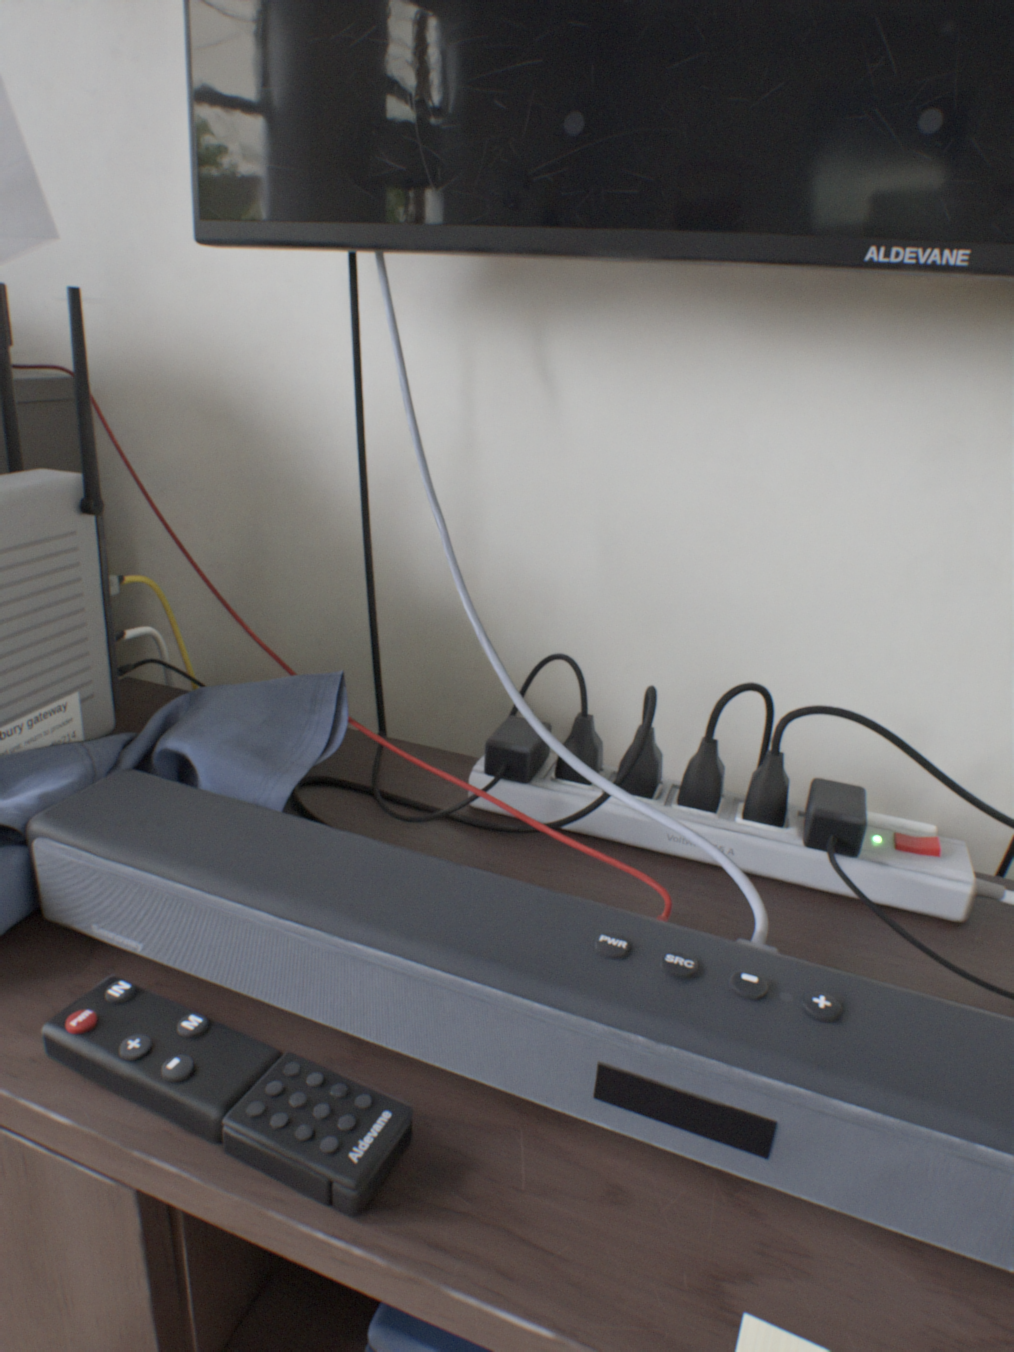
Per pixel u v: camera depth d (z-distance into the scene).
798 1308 0.315
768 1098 0.337
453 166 0.554
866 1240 0.341
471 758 0.710
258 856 0.450
